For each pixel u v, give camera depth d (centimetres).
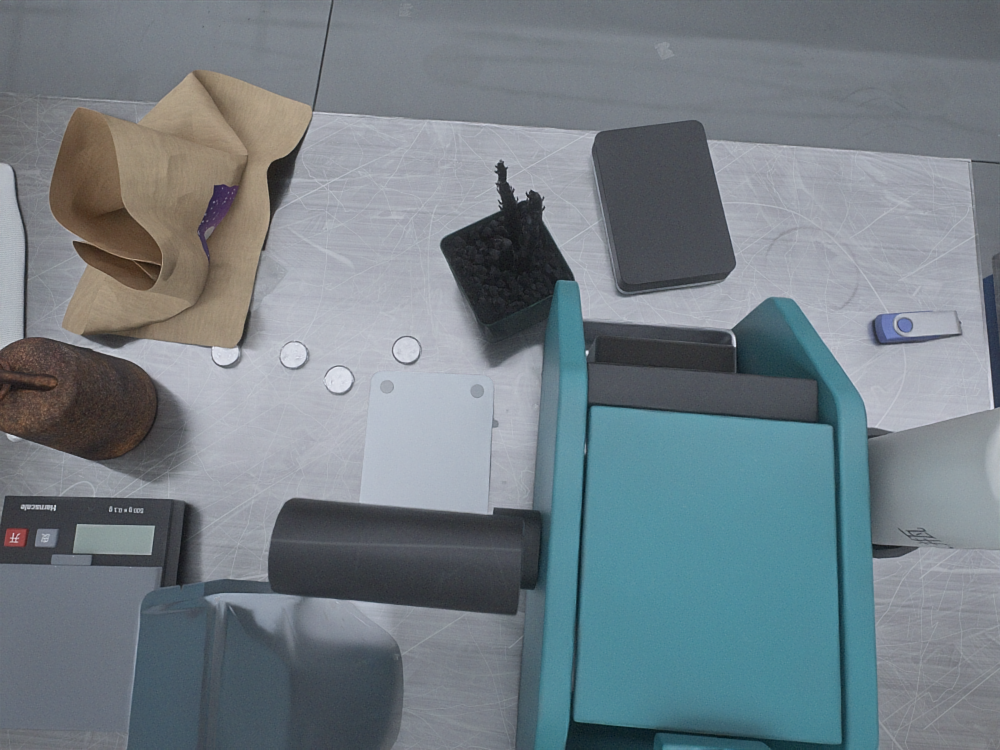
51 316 44.0
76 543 38.3
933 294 43.8
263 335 43.5
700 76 139.6
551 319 35.5
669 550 24.3
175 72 141.0
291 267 44.6
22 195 46.1
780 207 45.3
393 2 144.6
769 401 27.0
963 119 136.8
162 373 43.0
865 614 23.7
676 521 24.6
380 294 44.1
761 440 25.2
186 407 42.5
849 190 45.6
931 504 22.8
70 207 38.8
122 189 35.4
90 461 41.7
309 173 46.2
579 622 23.9
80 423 36.4
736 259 44.5
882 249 44.6
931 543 24.6
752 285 44.0
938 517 22.7
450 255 39.0
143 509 38.7
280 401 42.5
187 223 40.5
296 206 45.7
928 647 38.8
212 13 144.4
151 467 41.6
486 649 39.0
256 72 140.8
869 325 43.3
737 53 140.8
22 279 44.3
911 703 38.1
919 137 135.9
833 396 26.0
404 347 42.9
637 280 42.3
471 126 47.0
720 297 43.9
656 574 24.1
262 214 45.2
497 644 39.0
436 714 38.2
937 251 44.5
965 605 39.3
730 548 24.3
